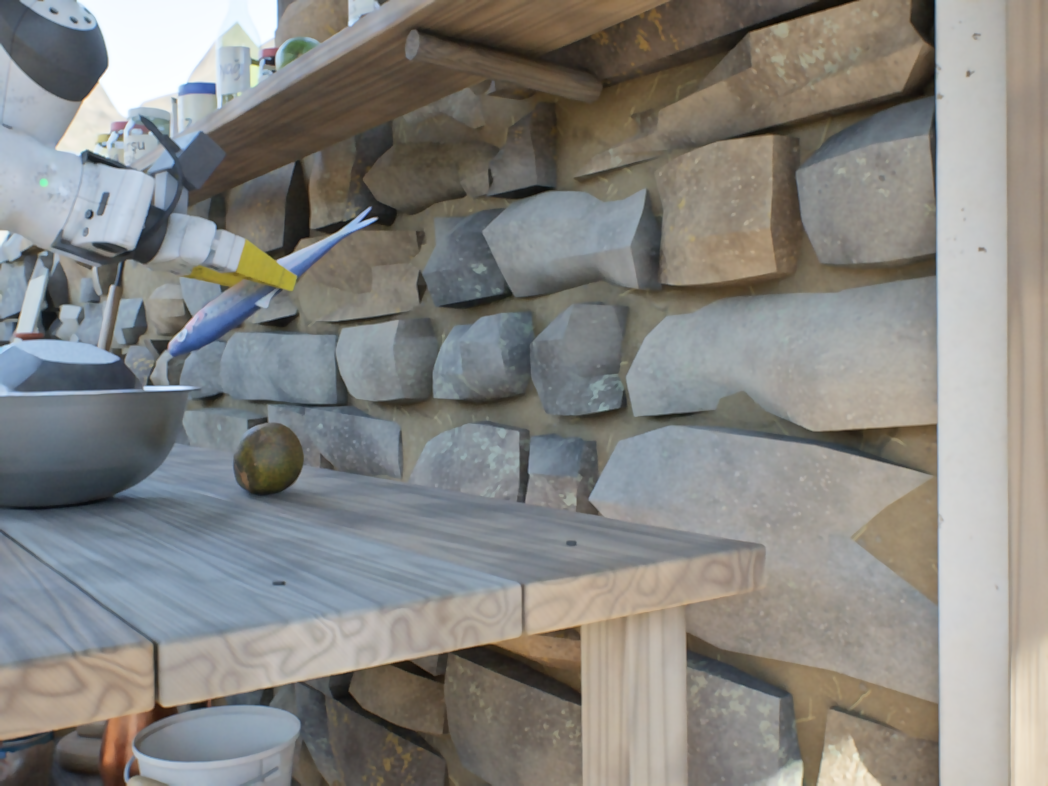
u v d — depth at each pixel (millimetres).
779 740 859
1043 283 622
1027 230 629
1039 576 628
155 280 2363
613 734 780
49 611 569
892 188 733
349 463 1518
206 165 943
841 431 828
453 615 604
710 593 727
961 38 687
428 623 594
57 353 1031
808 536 842
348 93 1151
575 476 1066
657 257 982
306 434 1609
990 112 672
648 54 961
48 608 576
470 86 1240
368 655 572
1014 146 635
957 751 701
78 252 875
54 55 844
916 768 762
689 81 958
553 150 1124
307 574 666
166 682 508
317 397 1585
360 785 1438
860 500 805
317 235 1637
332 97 1167
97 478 976
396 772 1380
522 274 1148
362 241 1429
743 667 920
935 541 762
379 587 624
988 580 680
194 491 1137
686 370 947
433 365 1344
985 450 680
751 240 844
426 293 1361
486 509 966
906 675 781
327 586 629
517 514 930
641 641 770
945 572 706
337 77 1088
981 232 679
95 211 866
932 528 764
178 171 923
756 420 901
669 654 786
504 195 1145
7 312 3718
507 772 1158
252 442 1070
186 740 1344
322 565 696
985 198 676
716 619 931
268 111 1227
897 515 788
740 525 873
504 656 1224
